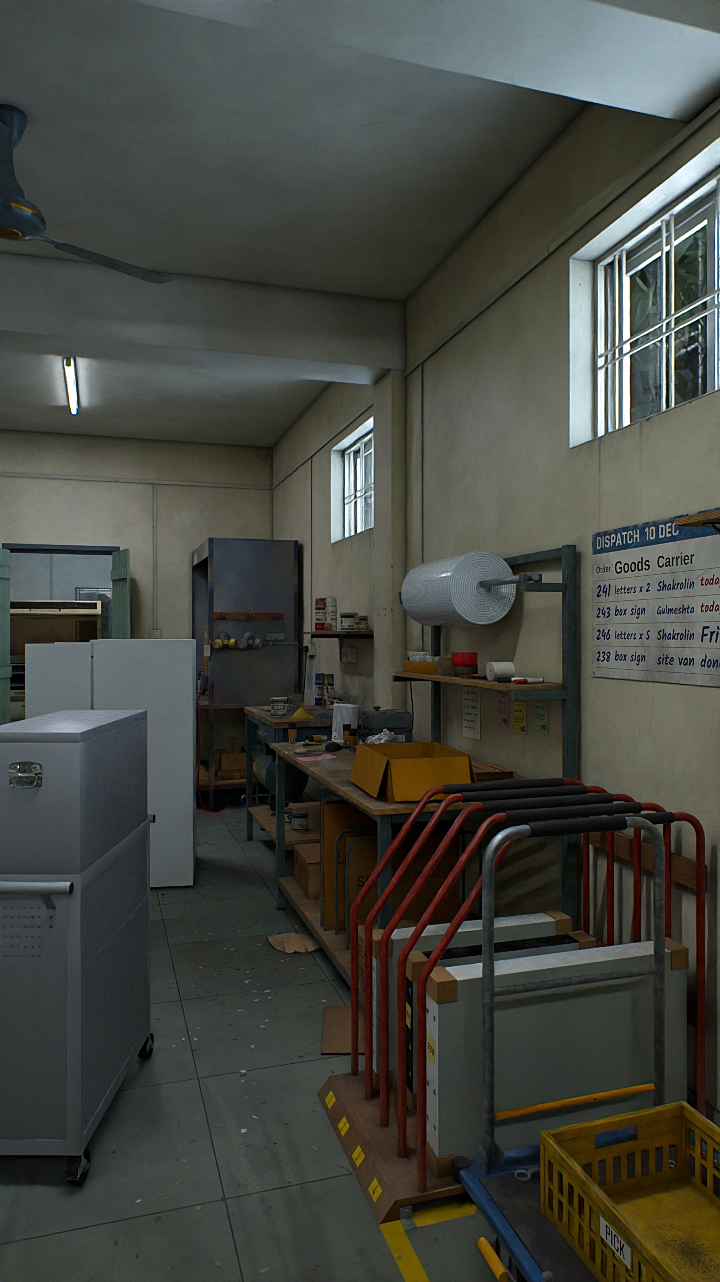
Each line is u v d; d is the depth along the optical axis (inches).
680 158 89.72
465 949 91.45
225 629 249.04
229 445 296.86
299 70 100.33
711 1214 63.58
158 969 130.14
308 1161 82.60
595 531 105.25
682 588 89.27
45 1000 78.46
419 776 102.78
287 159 119.09
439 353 153.42
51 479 279.19
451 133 112.97
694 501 87.72
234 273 156.57
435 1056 77.52
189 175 123.19
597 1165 65.37
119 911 90.87
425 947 93.61
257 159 119.08
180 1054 103.73
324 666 232.53
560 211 113.08
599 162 104.24
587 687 107.05
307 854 150.53
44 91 104.13
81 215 134.87
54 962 78.44
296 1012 115.23
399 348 169.92
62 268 150.67
